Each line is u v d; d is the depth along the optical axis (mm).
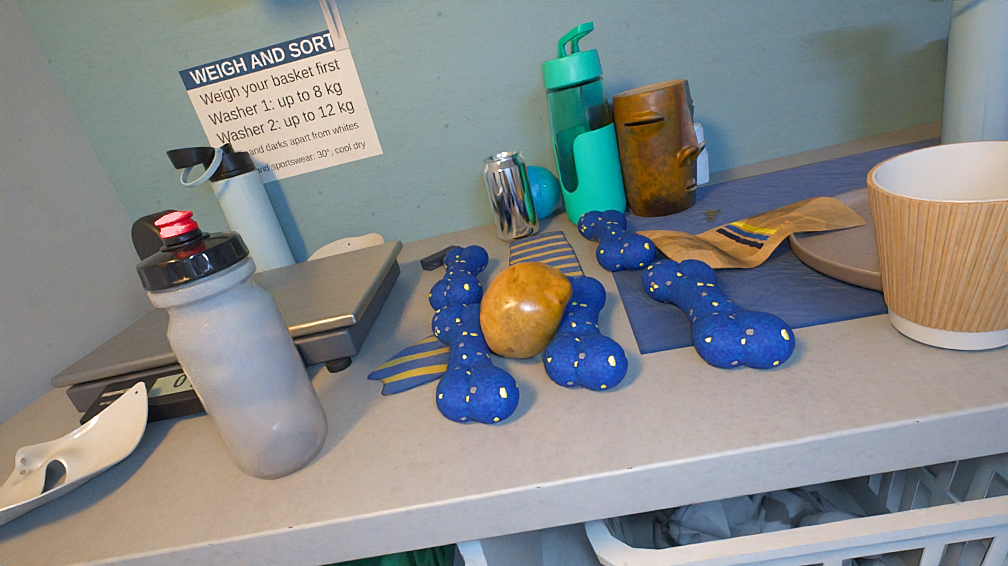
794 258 518
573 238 737
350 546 346
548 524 336
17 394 678
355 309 529
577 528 756
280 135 868
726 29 797
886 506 620
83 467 466
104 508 411
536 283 427
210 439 469
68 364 756
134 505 405
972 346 333
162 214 538
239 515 365
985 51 621
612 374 376
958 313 323
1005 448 307
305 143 872
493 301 430
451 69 825
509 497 327
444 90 837
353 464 387
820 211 544
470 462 358
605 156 711
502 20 797
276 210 918
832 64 813
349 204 912
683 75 823
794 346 360
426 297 663
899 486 695
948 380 322
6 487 464
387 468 373
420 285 710
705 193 779
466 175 889
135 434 476
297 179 896
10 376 675
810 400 335
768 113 843
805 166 783
